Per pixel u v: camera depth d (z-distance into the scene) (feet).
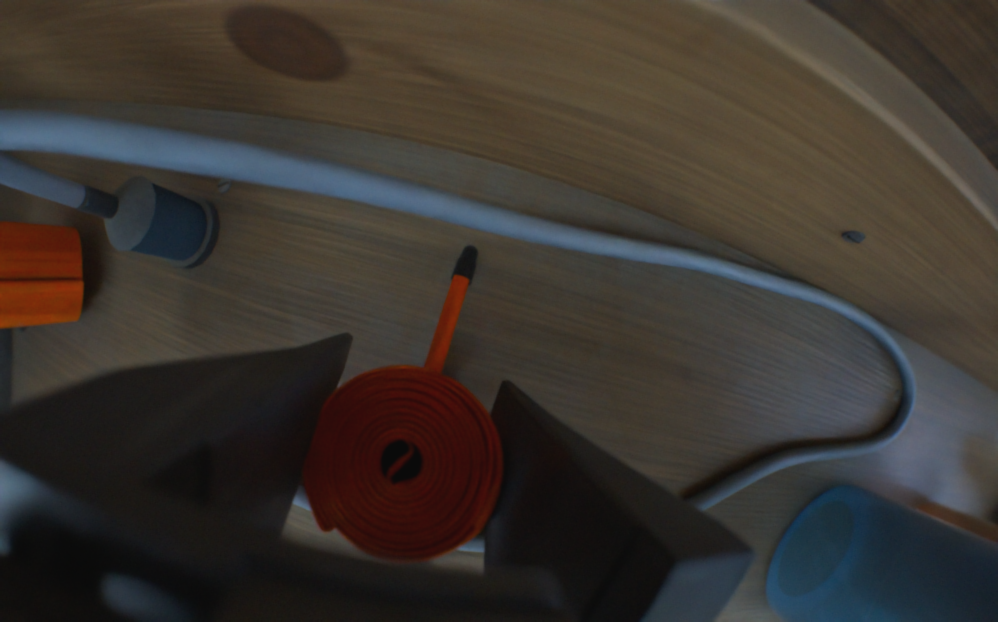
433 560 0.413
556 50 0.209
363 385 0.272
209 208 0.393
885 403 0.446
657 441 0.427
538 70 0.236
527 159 0.390
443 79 0.275
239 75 0.309
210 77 0.316
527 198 0.425
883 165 0.174
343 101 0.345
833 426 0.440
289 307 0.412
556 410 0.423
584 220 0.428
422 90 0.299
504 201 0.424
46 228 0.306
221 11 0.204
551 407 0.422
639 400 0.427
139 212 0.286
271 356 0.186
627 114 0.256
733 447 0.431
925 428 0.452
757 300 0.436
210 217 0.393
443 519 0.250
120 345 0.399
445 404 0.278
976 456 0.463
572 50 0.205
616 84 0.225
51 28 0.193
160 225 0.313
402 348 0.417
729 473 0.431
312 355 0.216
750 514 0.432
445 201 0.277
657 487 0.189
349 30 0.226
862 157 0.180
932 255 0.226
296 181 0.208
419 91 0.301
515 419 0.295
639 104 0.238
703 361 0.431
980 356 0.355
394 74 0.280
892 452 0.446
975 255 0.187
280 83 0.320
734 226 0.372
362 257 0.417
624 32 0.176
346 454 0.251
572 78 0.234
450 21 0.203
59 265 0.313
